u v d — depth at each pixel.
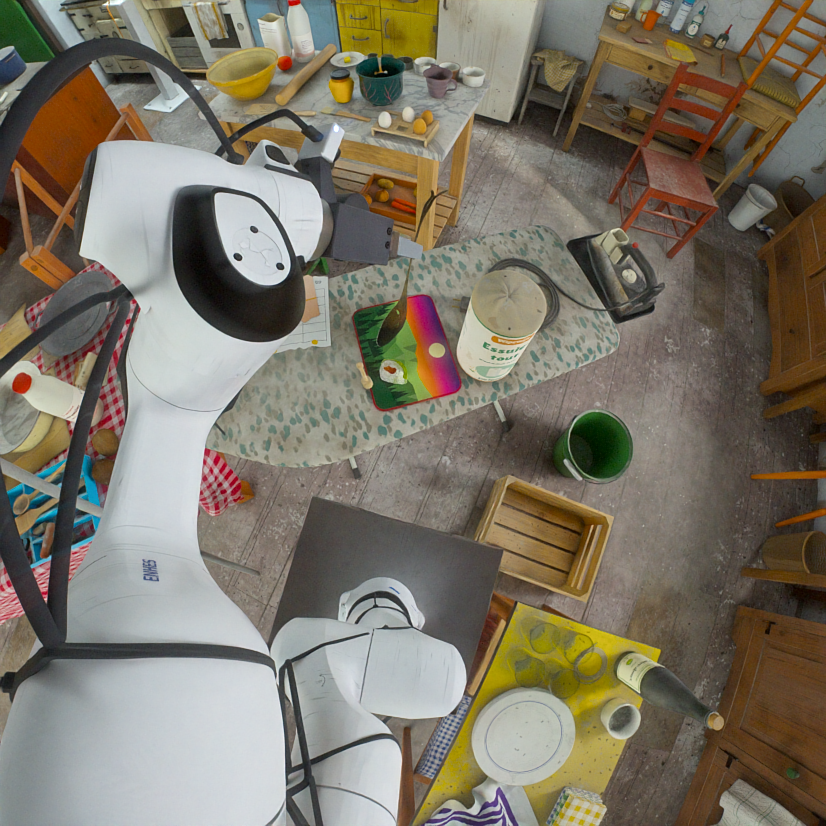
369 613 0.543
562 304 0.832
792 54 1.301
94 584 0.122
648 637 1.331
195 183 0.199
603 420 1.413
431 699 0.373
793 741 0.813
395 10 1.704
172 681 0.094
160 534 0.195
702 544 1.436
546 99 2.049
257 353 0.215
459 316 0.825
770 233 1.950
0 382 0.850
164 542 0.191
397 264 0.870
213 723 0.094
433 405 0.766
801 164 1.745
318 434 0.754
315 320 0.829
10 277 2.022
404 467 1.589
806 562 1.254
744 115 1.401
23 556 0.075
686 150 1.868
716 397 1.644
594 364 1.706
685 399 1.645
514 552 1.471
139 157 0.174
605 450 1.481
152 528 0.195
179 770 0.079
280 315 0.206
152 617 0.112
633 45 1.383
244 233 0.194
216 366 0.211
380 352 0.799
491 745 0.667
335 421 0.761
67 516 0.103
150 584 0.132
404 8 1.678
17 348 0.140
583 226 1.967
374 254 0.371
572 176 2.097
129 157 0.170
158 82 2.367
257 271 0.193
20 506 0.764
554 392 1.670
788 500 1.466
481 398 0.769
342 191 1.782
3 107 1.273
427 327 0.815
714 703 1.211
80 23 2.151
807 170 1.750
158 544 0.186
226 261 0.177
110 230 0.170
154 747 0.079
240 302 0.185
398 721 1.275
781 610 1.309
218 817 0.078
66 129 1.476
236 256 0.183
